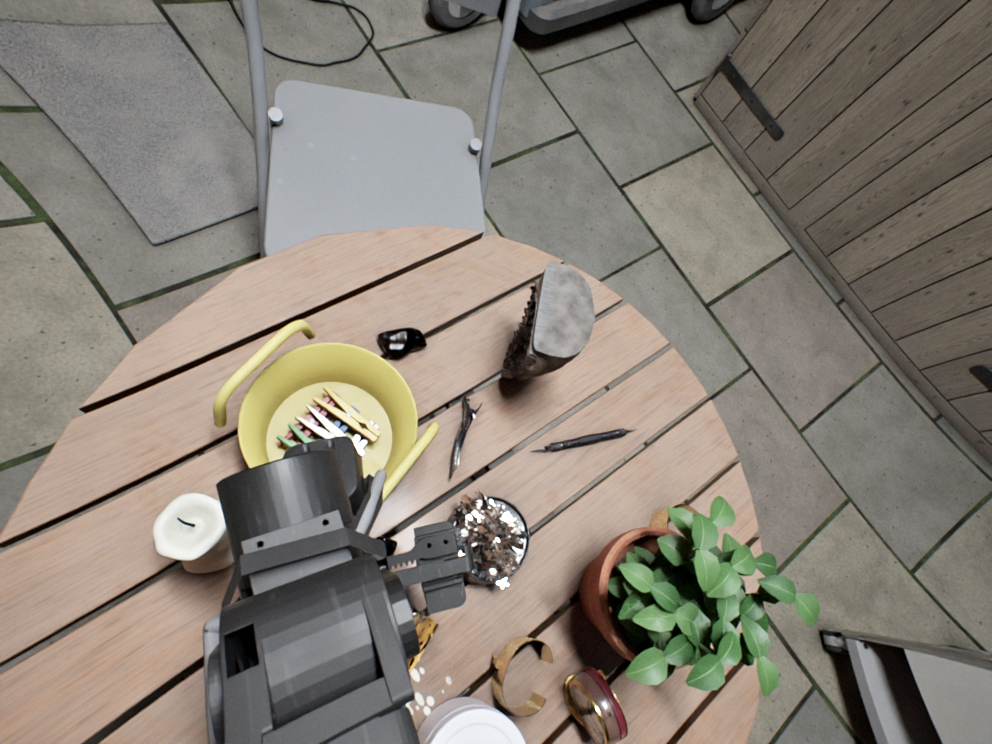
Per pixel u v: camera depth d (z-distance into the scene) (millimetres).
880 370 1838
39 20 1398
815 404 1716
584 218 1690
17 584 473
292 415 563
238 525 287
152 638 480
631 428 674
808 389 1727
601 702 504
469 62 1752
